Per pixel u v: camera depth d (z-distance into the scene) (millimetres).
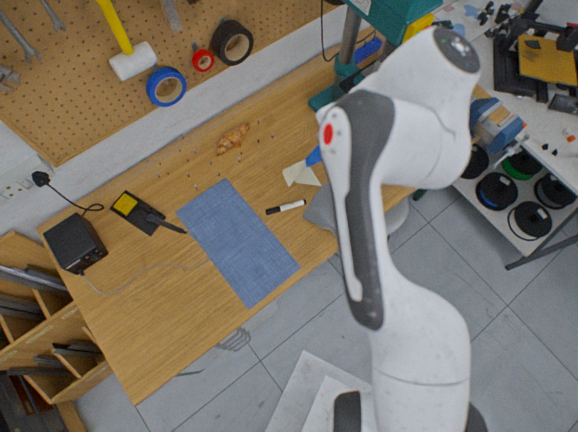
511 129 1150
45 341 1383
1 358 1260
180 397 1741
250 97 1359
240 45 1085
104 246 1119
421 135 380
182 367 1012
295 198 1210
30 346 1334
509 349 1846
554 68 1459
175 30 940
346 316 1897
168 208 1189
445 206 2138
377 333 394
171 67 997
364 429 467
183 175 1234
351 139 362
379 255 373
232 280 1103
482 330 1880
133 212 1175
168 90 1084
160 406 1725
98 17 787
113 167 1206
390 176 395
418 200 2150
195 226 1165
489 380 1790
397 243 2049
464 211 2129
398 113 373
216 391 1754
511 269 2003
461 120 400
